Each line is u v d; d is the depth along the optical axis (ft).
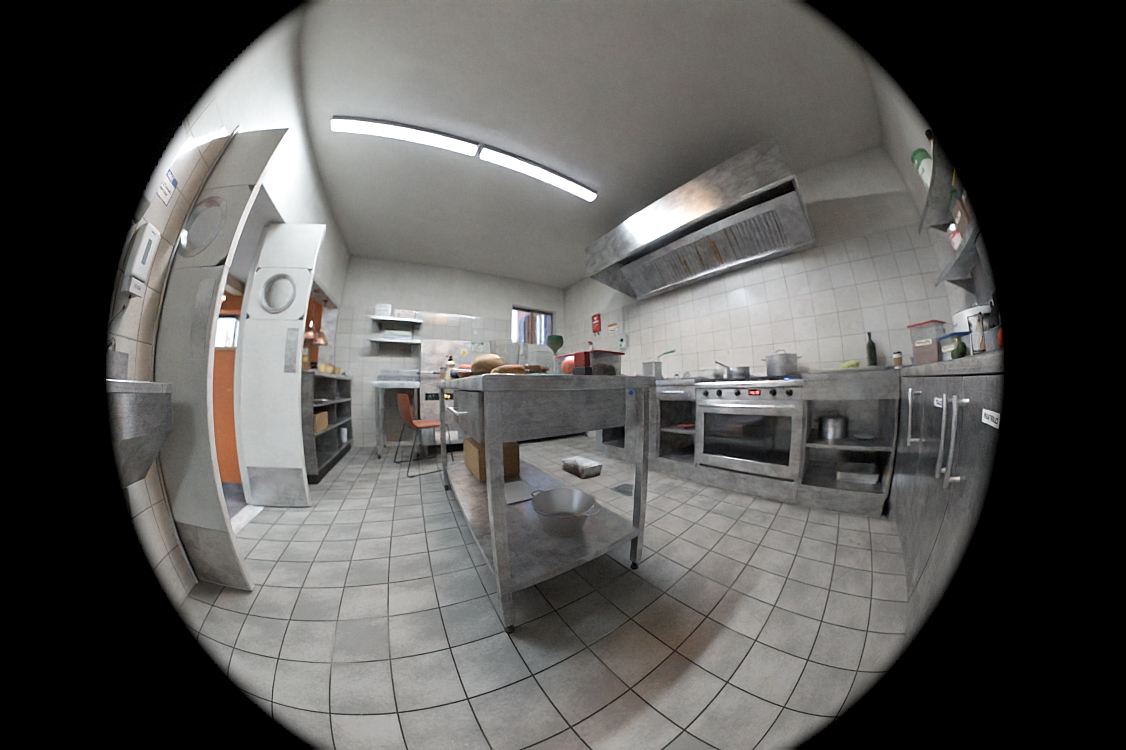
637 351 10.457
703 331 7.809
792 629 1.195
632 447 7.759
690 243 7.068
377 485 5.583
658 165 5.498
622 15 1.662
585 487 6.299
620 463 8.243
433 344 9.188
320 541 2.771
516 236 9.483
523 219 8.352
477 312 12.511
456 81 2.997
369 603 1.915
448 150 4.888
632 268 9.254
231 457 3.101
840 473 3.159
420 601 2.188
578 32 2.112
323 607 1.561
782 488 4.023
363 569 2.489
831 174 3.426
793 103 2.317
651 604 2.240
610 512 3.531
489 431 2.018
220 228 1.234
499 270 12.603
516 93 3.498
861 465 3.101
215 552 0.944
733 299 6.814
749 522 3.586
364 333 9.529
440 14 1.430
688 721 0.679
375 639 1.433
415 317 10.573
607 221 8.463
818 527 2.701
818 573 1.772
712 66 2.304
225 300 8.815
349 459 7.317
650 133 4.450
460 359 9.744
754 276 6.142
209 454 1.219
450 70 2.708
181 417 0.996
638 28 1.884
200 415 1.195
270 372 3.461
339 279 8.292
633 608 2.220
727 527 3.614
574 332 14.562
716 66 2.272
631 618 2.065
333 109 2.643
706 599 2.118
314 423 5.237
